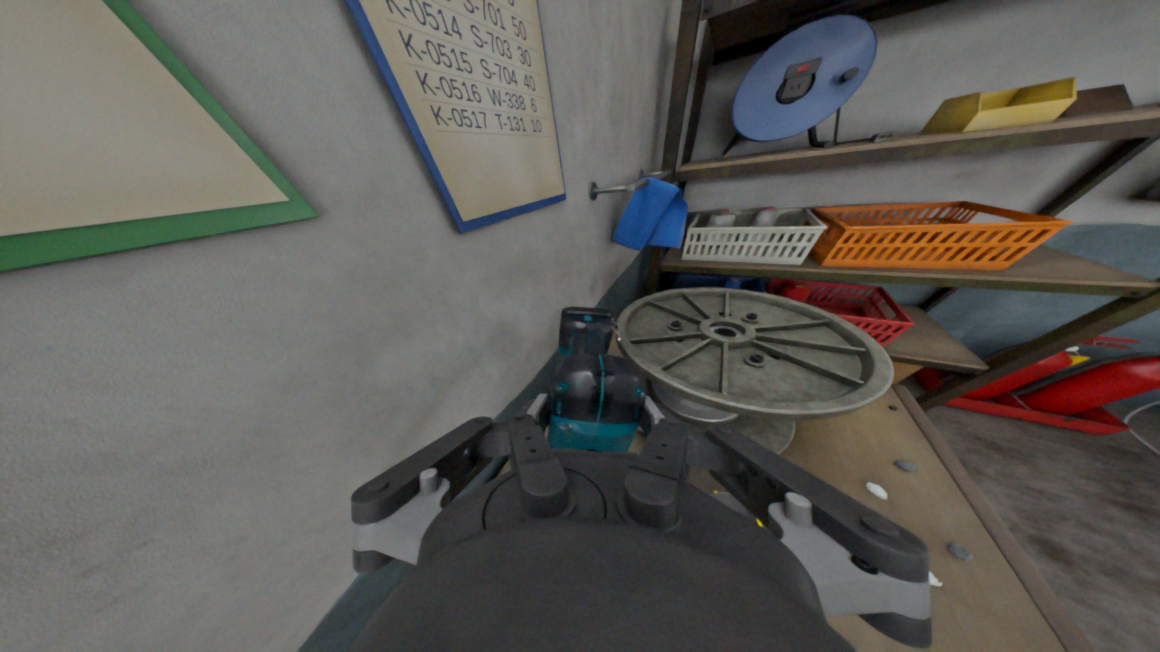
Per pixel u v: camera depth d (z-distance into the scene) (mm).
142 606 129
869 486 332
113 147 90
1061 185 697
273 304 142
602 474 75
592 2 322
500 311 320
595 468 79
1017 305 911
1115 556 669
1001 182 734
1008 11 566
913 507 309
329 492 195
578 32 314
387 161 172
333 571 214
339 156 150
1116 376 823
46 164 82
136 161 94
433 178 196
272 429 156
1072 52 569
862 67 544
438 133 188
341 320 173
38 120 79
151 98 94
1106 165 635
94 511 111
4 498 94
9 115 76
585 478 74
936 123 579
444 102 186
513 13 217
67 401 99
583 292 555
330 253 158
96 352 102
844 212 853
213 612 154
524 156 273
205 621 151
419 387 243
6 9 73
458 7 178
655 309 424
